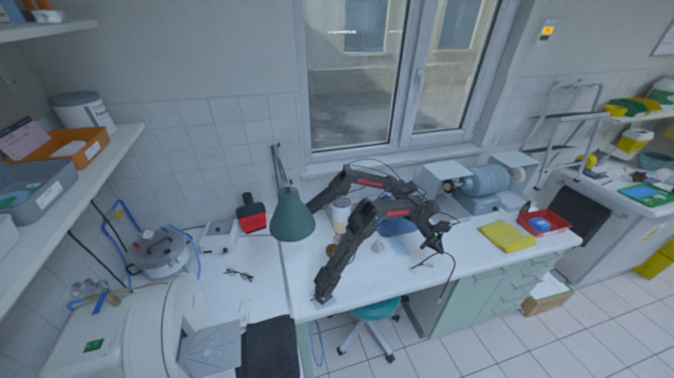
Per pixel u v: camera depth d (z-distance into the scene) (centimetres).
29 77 80.0
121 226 111.8
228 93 101.4
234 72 97.8
